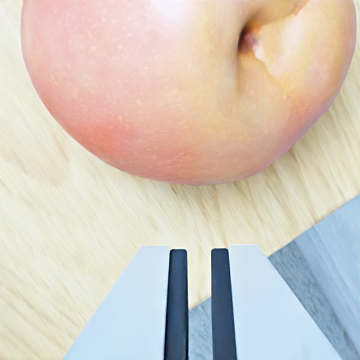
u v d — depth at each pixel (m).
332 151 0.293
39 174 0.267
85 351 0.080
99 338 0.082
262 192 0.290
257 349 0.080
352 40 0.214
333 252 1.031
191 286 0.292
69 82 0.199
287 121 0.211
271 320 0.085
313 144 0.290
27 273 0.274
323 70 0.209
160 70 0.188
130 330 0.083
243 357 0.078
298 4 0.204
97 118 0.201
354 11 0.214
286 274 1.178
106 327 0.084
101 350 0.080
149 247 0.101
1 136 0.260
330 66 0.209
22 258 0.272
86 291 0.281
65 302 0.280
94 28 0.191
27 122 0.261
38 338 0.281
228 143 0.203
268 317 0.085
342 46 0.209
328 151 0.293
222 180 0.219
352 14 0.213
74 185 0.271
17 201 0.267
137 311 0.087
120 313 0.087
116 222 0.278
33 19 0.205
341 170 0.296
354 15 0.214
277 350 0.079
